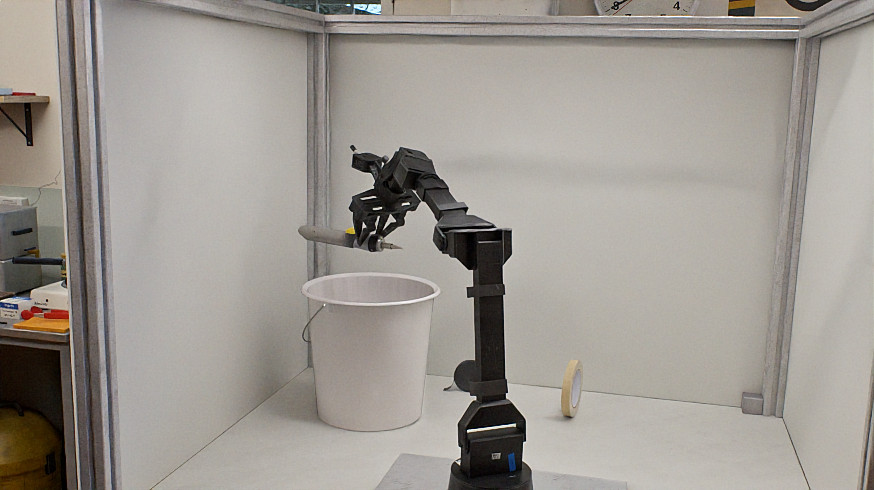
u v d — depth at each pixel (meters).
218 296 1.596
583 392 1.925
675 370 1.879
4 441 2.832
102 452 1.217
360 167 1.649
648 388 1.900
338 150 1.981
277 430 1.669
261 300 1.777
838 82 1.475
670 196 1.820
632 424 1.746
